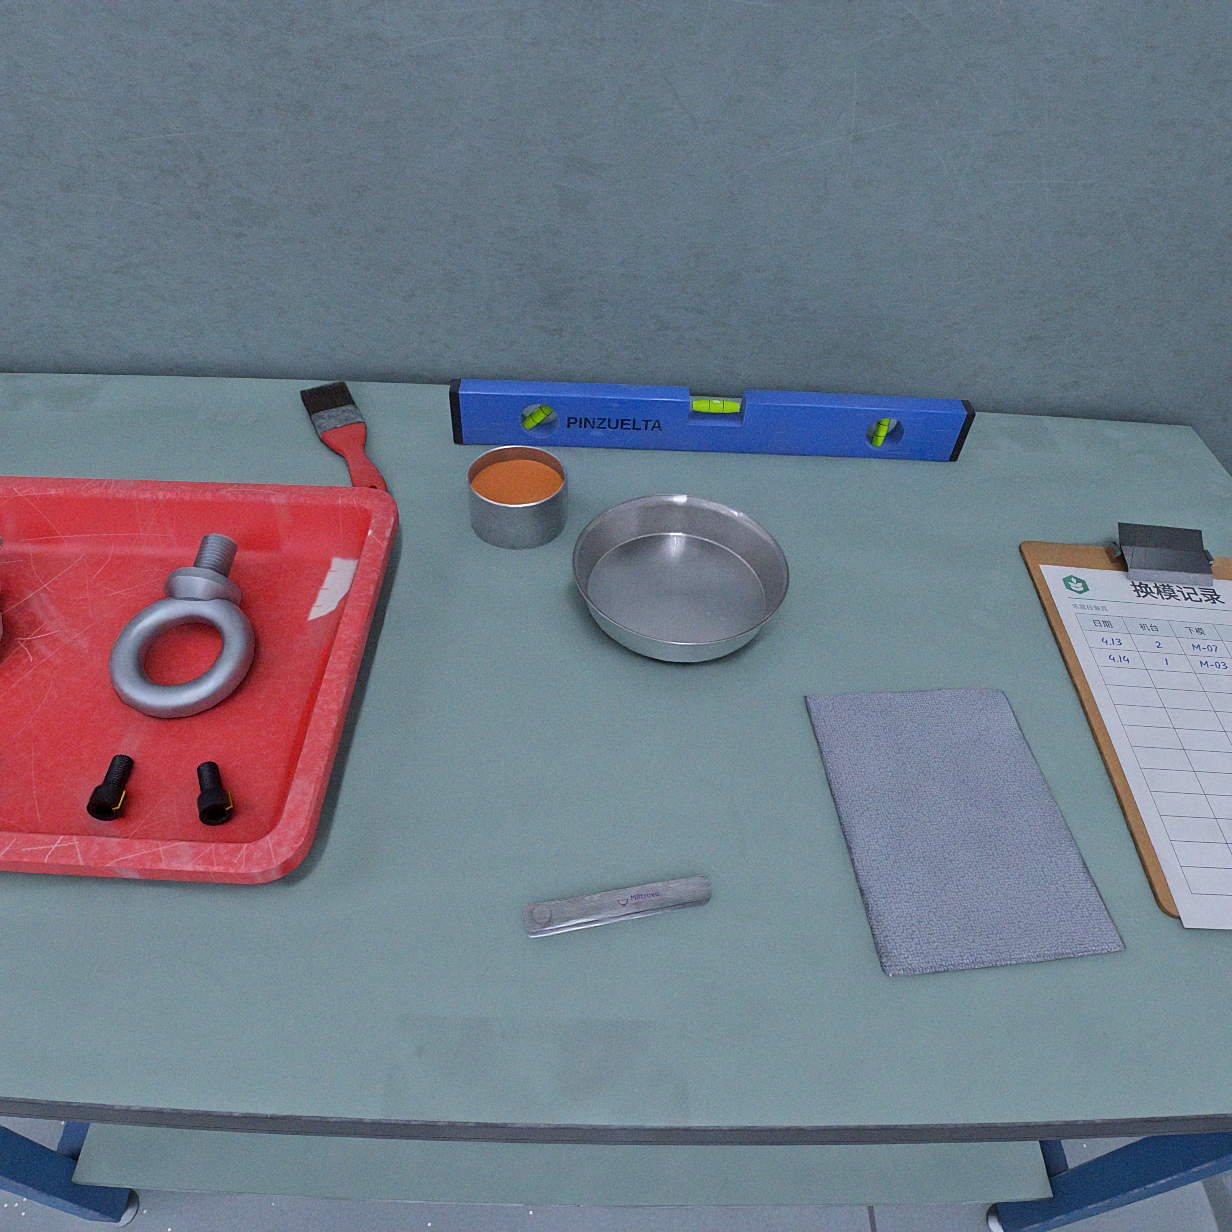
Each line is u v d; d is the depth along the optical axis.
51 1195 0.804
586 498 0.688
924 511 0.700
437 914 0.443
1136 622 0.617
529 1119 0.378
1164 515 0.716
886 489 0.718
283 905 0.441
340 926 0.435
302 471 0.694
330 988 0.413
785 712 0.548
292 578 0.601
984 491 0.724
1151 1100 0.393
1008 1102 0.391
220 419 0.740
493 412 0.707
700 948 0.438
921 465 0.745
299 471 0.694
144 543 0.608
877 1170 0.890
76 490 0.589
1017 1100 0.392
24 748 0.491
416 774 0.501
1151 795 0.511
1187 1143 0.684
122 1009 0.399
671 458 0.732
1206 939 0.452
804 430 0.725
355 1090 0.382
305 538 0.609
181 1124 0.388
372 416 0.753
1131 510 0.718
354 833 0.473
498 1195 0.858
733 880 0.465
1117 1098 0.394
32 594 0.577
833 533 0.674
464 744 0.518
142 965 0.415
